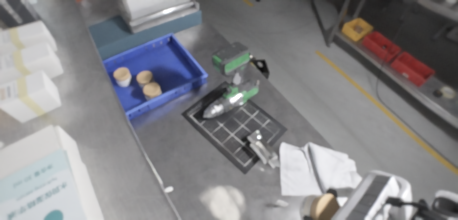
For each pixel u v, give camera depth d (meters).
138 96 0.816
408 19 2.703
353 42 1.984
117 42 0.950
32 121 0.216
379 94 1.896
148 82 0.806
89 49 0.281
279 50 2.144
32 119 0.217
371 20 2.608
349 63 2.105
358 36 1.937
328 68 2.043
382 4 2.885
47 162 0.158
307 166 0.694
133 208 0.176
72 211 0.140
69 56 0.273
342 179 0.673
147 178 0.191
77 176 0.162
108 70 0.885
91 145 0.205
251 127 0.769
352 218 0.245
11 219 0.135
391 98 1.878
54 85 0.237
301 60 2.081
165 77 0.874
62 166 0.157
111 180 0.187
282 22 2.421
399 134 1.662
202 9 2.491
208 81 0.881
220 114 0.793
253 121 0.783
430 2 1.329
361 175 1.459
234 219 0.601
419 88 1.694
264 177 0.675
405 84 1.712
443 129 1.710
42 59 0.230
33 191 0.146
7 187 0.146
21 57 0.227
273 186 0.660
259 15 2.474
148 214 0.174
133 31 0.966
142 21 0.991
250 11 2.512
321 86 1.908
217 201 0.628
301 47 2.192
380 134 1.656
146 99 0.810
